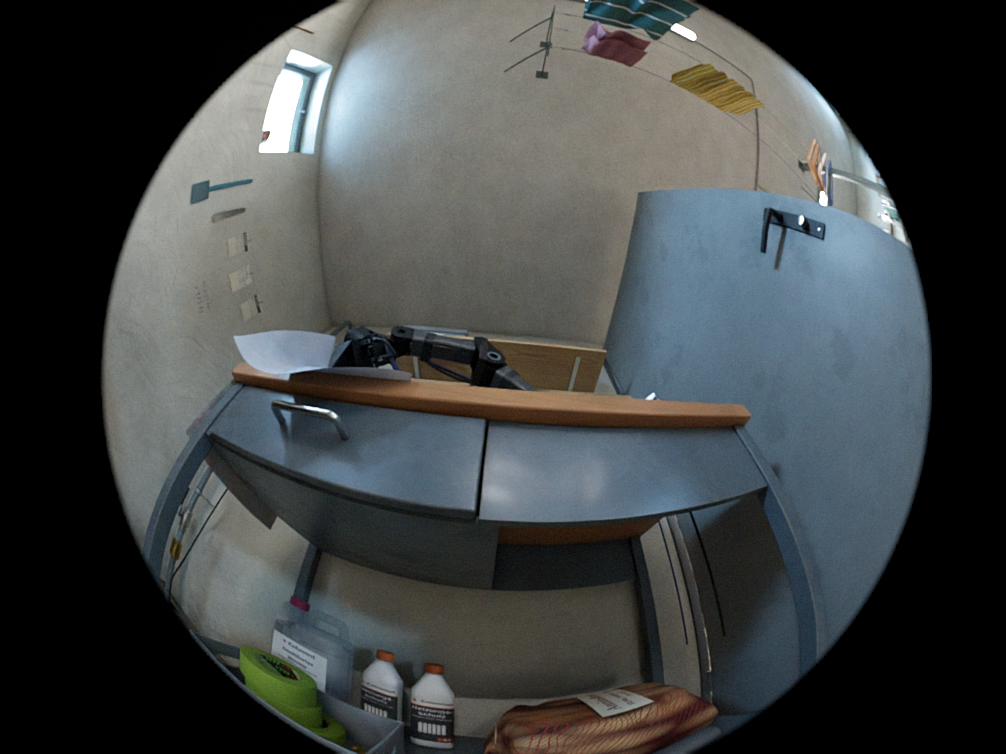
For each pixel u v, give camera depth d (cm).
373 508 21.7
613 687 26.3
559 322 168.4
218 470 22.8
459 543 26.0
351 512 23.3
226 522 38.7
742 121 61.5
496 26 43.0
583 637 41.1
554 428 32.0
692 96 63.4
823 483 20.3
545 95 82.3
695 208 63.5
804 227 22.6
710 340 64.4
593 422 32.7
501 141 101.9
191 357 44.6
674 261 81.8
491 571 35.2
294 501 25.1
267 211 71.6
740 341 51.5
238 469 23.2
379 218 124.8
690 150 91.9
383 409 30.3
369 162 101.6
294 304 118.5
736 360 53.1
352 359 44.7
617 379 134.8
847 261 13.8
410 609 43.8
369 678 18.2
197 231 30.2
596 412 31.8
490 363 63.7
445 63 63.5
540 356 113.0
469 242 137.9
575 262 144.8
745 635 19.5
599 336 173.9
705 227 60.6
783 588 18.5
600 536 59.2
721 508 49.7
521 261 145.2
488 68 69.1
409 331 63.3
